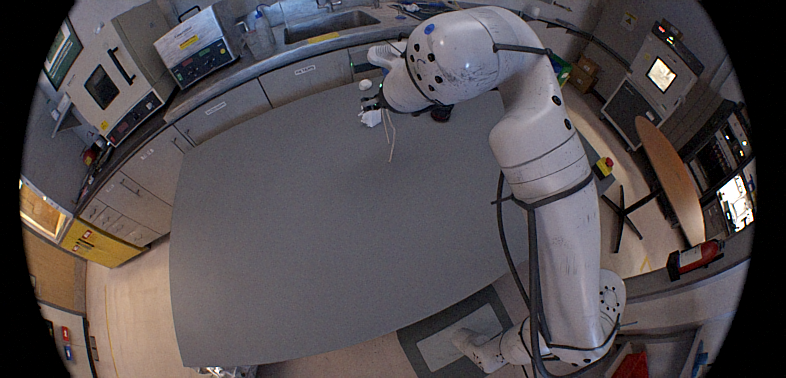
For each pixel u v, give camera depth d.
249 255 0.454
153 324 0.776
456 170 0.565
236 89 0.654
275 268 0.441
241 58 0.669
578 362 0.111
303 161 0.592
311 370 0.822
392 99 0.265
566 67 1.567
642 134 0.678
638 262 0.940
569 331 0.118
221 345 0.330
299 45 0.651
